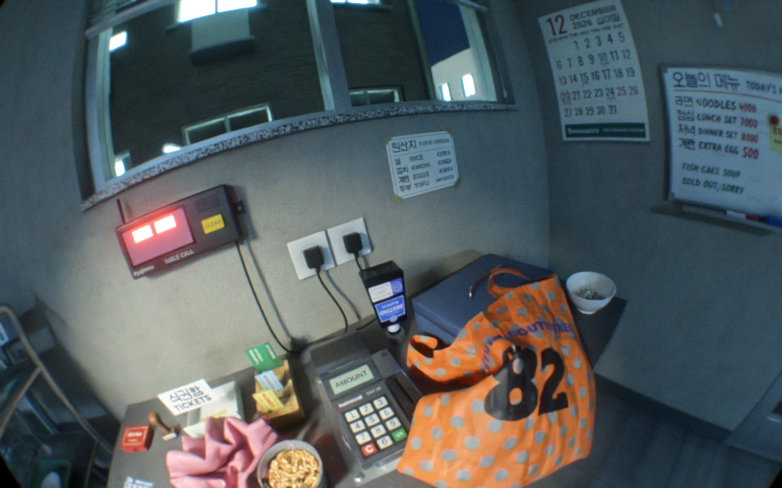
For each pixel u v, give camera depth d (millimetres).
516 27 780
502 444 212
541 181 984
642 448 492
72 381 200
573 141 839
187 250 372
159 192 353
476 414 237
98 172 288
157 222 332
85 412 206
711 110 296
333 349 405
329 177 536
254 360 425
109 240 297
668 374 573
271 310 514
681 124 420
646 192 629
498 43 758
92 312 271
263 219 478
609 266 844
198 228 379
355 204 578
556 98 832
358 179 571
